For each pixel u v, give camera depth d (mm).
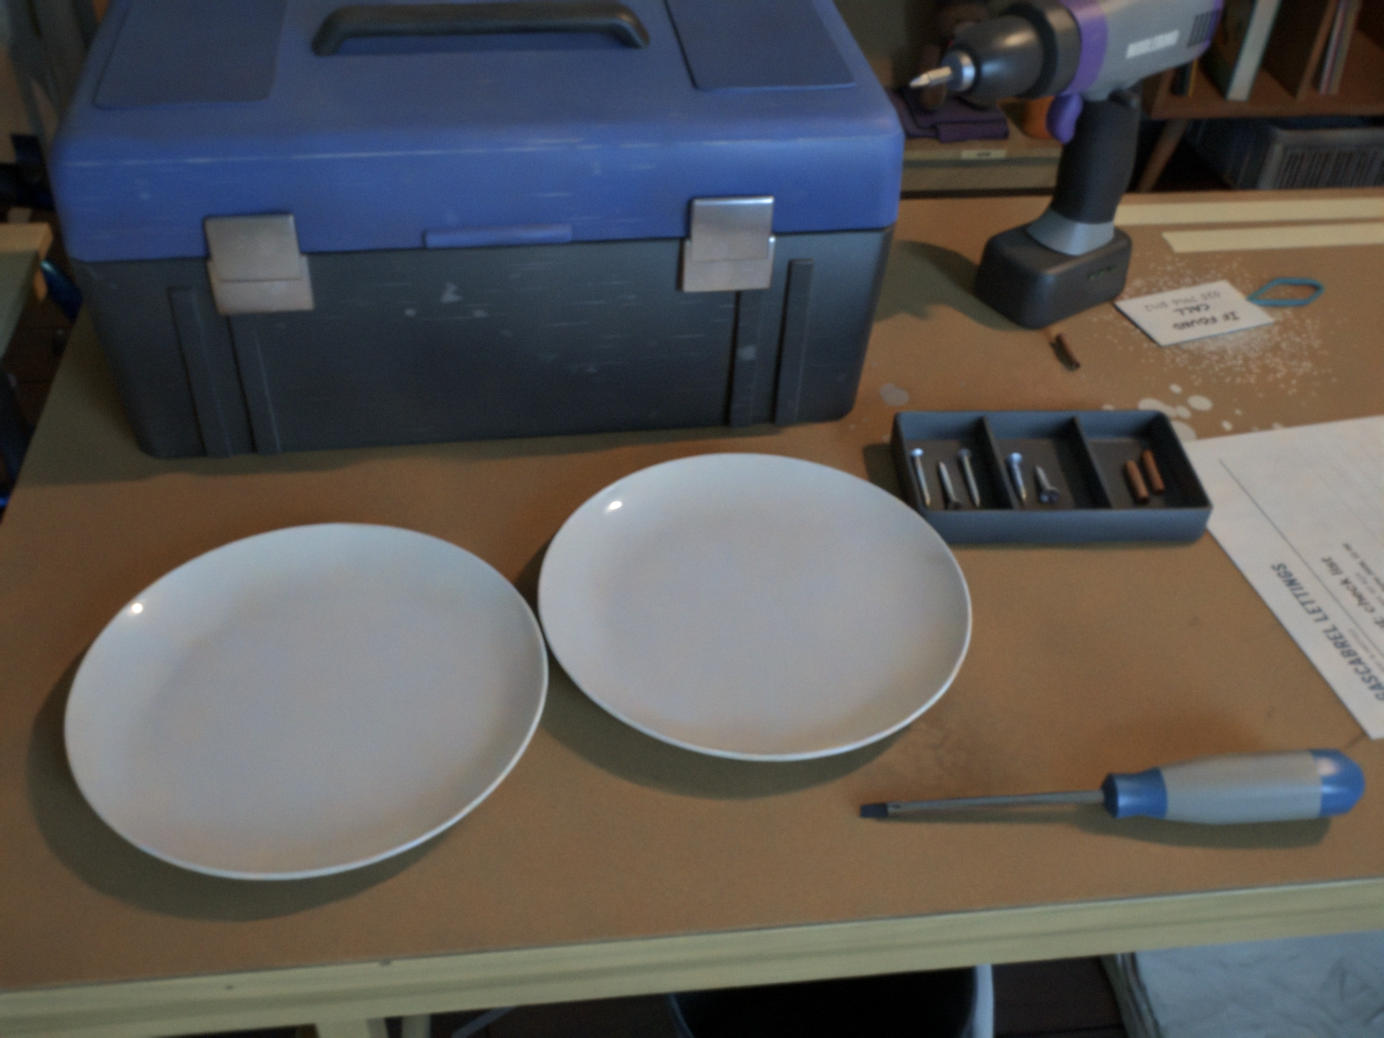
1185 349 840
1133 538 702
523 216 656
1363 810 585
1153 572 690
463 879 544
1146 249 928
